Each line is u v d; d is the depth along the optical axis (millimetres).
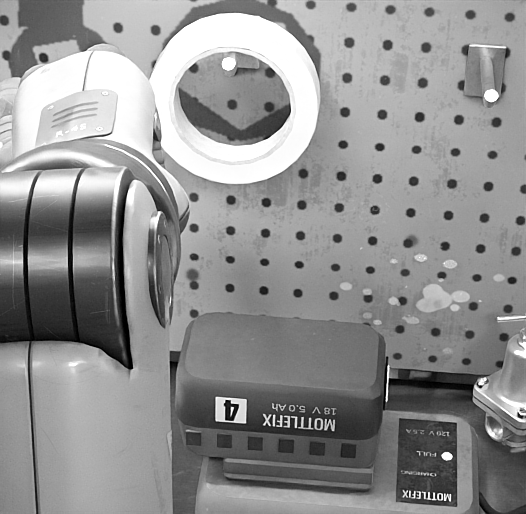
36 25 1043
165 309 524
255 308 1162
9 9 1038
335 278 1139
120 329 501
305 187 1096
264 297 1155
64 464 498
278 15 1022
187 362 1003
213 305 1164
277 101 1059
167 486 528
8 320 500
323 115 1062
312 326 1037
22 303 498
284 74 990
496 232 1103
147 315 510
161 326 521
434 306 1145
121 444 506
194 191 1107
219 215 1117
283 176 1093
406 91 1045
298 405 990
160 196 563
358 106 1055
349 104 1055
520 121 1050
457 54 1026
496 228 1101
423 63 1032
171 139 1018
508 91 1038
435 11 1010
